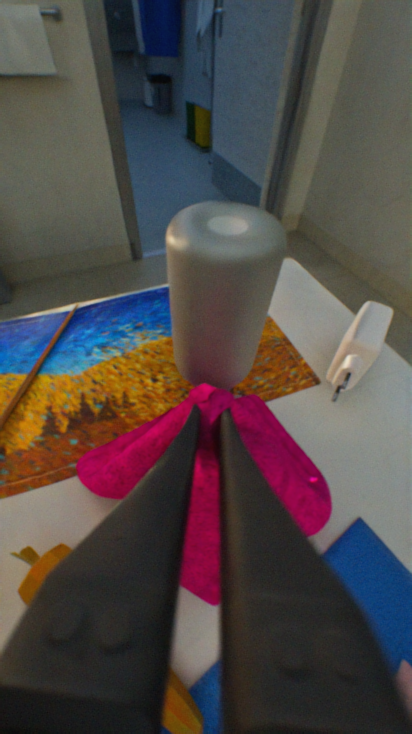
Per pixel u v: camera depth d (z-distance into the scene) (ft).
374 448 0.776
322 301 1.186
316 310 1.148
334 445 0.780
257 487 0.202
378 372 0.948
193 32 10.794
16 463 0.729
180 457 0.234
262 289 0.442
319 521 0.554
